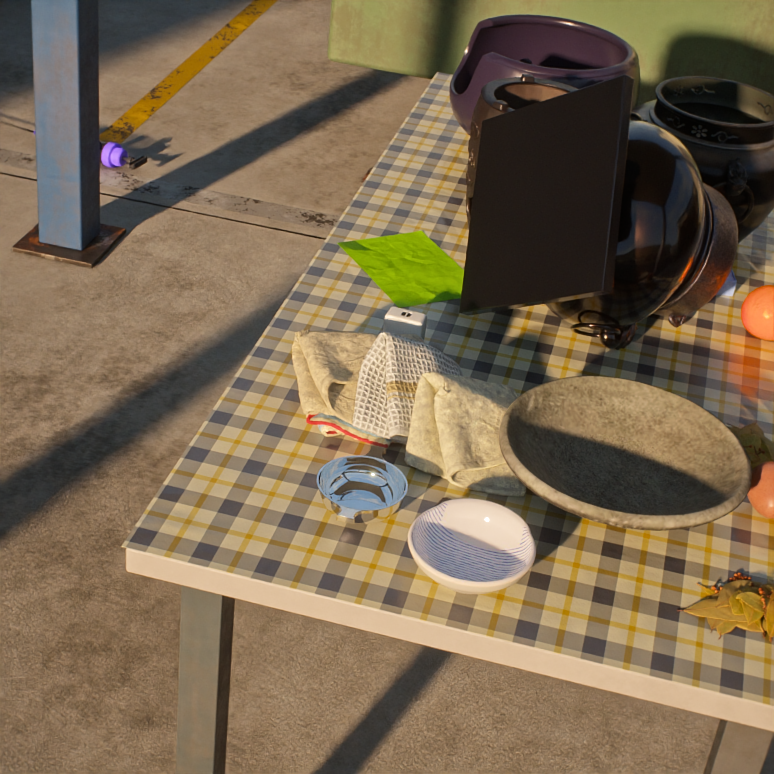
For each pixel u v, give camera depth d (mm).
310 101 4706
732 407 1908
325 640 2554
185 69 4839
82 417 3064
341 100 4740
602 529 1655
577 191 1866
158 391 3176
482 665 2539
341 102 4725
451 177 2450
